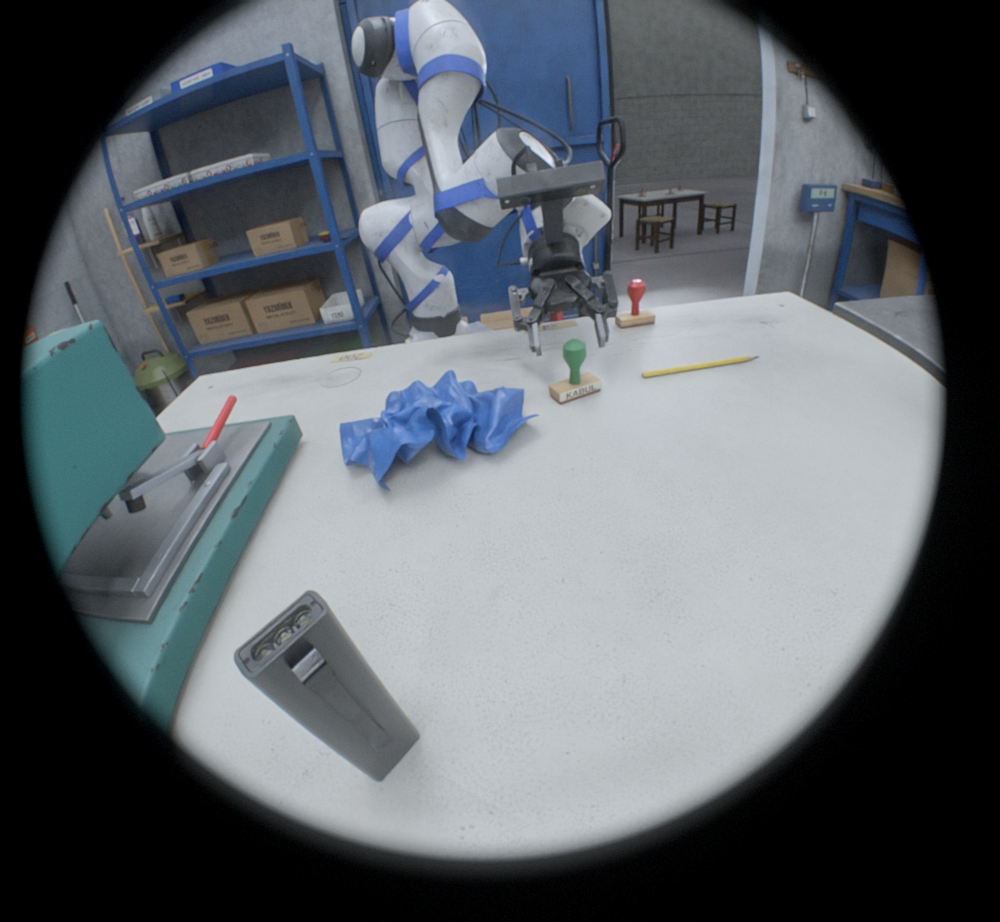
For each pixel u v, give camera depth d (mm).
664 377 488
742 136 10006
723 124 9855
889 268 1988
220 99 1623
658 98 9543
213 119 1771
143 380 2006
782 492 312
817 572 248
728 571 264
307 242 1905
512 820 165
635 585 268
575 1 1733
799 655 206
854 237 2197
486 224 591
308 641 129
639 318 614
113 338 2288
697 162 10385
